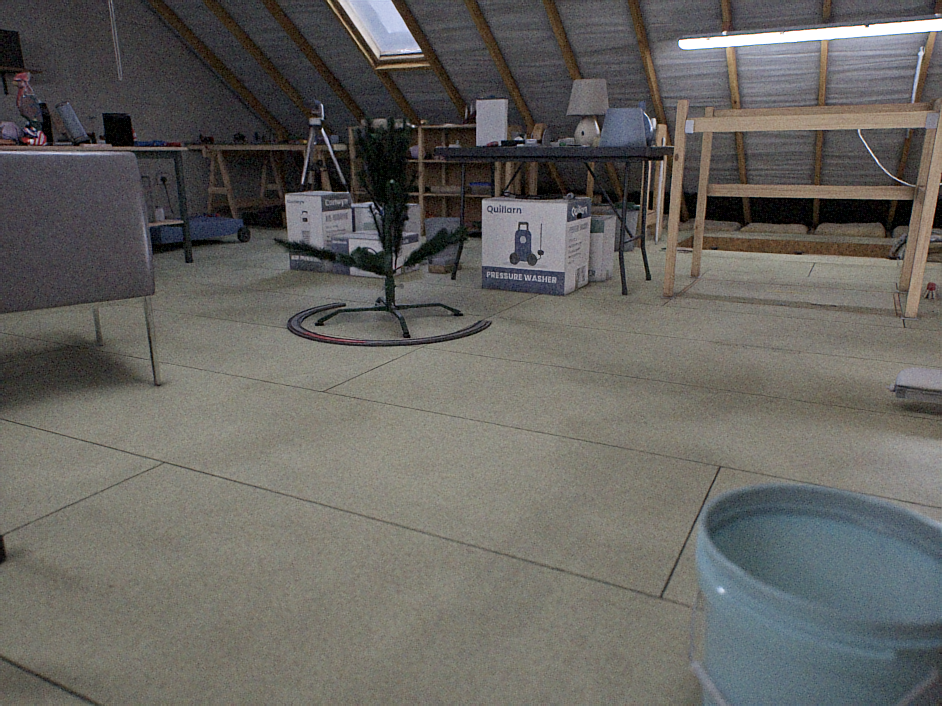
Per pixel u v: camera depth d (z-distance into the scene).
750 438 1.919
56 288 2.088
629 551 1.382
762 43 5.158
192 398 2.234
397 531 1.455
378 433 1.955
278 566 1.336
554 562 1.346
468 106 6.791
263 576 1.305
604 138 3.645
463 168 4.107
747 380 2.396
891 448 1.857
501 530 1.458
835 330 3.046
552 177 7.375
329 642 1.131
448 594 1.250
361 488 1.639
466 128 6.438
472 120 6.932
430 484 1.657
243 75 7.343
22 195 1.990
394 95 6.788
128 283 2.209
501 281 3.925
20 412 2.123
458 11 5.661
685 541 1.420
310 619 1.186
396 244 3.128
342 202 4.566
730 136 6.191
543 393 2.271
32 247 2.027
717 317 3.285
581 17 5.379
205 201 7.559
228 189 7.252
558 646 1.121
